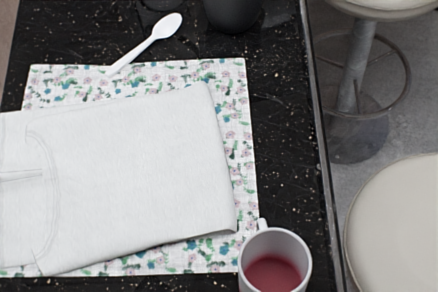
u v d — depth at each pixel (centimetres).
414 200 110.4
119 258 79.7
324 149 84.4
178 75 94.4
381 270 104.8
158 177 84.2
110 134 88.0
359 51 172.7
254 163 86.3
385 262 105.3
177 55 96.5
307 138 88.0
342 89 189.4
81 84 94.1
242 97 91.8
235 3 90.7
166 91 92.9
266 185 84.5
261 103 91.4
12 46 98.5
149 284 78.0
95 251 78.8
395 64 219.8
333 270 78.1
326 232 80.7
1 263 79.4
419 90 213.8
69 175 84.8
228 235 80.9
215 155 84.7
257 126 89.3
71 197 83.4
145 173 84.7
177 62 95.6
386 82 215.9
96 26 100.0
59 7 102.4
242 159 86.5
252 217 82.0
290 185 84.4
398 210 109.6
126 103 89.5
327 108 177.6
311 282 77.4
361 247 107.3
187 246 80.3
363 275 105.4
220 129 89.2
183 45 97.4
